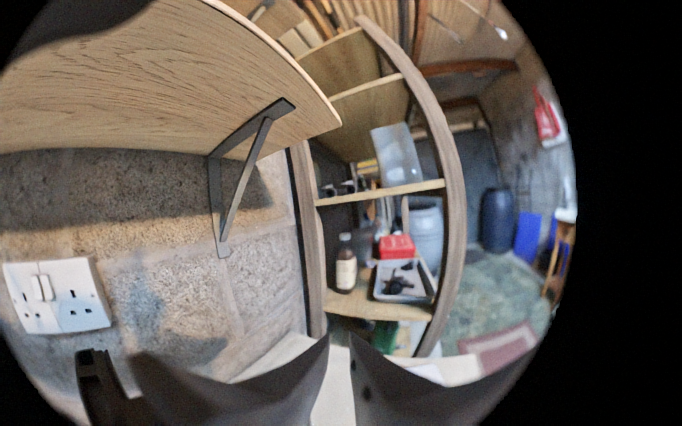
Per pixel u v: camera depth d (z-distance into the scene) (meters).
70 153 0.060
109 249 0.099
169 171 0.177
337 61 0.330
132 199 0.133
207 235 0.213
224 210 0.244
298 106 0.136
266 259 0.302
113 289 0.090
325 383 0.129
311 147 0.581
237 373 0.171
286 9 0.147
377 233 0.730
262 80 0.094
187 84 0.078
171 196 0.177
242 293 0.240
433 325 0.126
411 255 0.411
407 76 0.157
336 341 0.431
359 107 0.310
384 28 0.369
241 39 0.053
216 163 0.238
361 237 0.991
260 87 0.102
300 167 0.371
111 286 0.089
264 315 0.268
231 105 0.120
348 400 0.076
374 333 0.305
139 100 0.071
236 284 0.235
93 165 0.089
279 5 0.136
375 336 0.293
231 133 0.175
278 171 0.379
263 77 0.090
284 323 0.311
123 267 0.108
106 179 0.105
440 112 0.131
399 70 0.165
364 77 0.387
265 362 0.207
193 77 0.074
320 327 0.335
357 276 0.454
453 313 0.380
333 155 0.678
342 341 0.420
